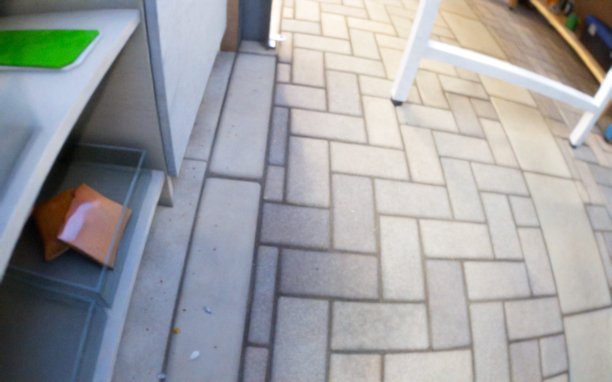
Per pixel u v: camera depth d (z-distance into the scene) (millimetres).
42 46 377
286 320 648
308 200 824
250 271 714
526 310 642
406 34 1369
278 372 584
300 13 1393
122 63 519
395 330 634
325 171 879
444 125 1019
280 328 638
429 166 909
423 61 1242
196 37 711
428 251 749
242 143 921
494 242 763
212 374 575
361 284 698
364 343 619
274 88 1075
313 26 1328
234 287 687
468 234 777
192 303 661
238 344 615
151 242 736
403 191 853
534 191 874
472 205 833
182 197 811
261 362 594
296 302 672
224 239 753
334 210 812
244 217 789
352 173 885
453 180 883
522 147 992
